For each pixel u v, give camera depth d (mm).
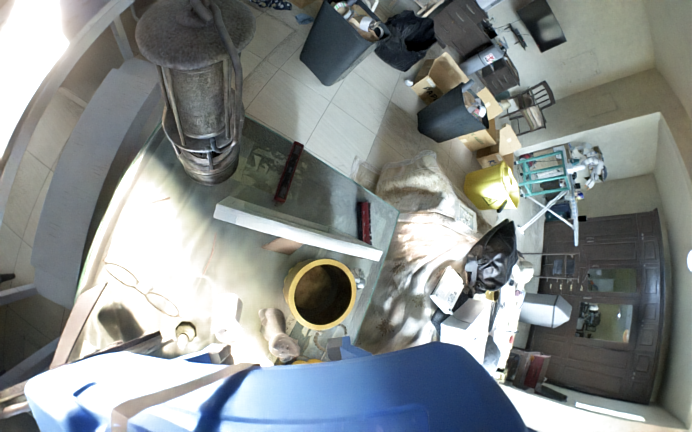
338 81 1368
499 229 1143
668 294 1181
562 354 2307
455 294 878
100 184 497
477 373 54
